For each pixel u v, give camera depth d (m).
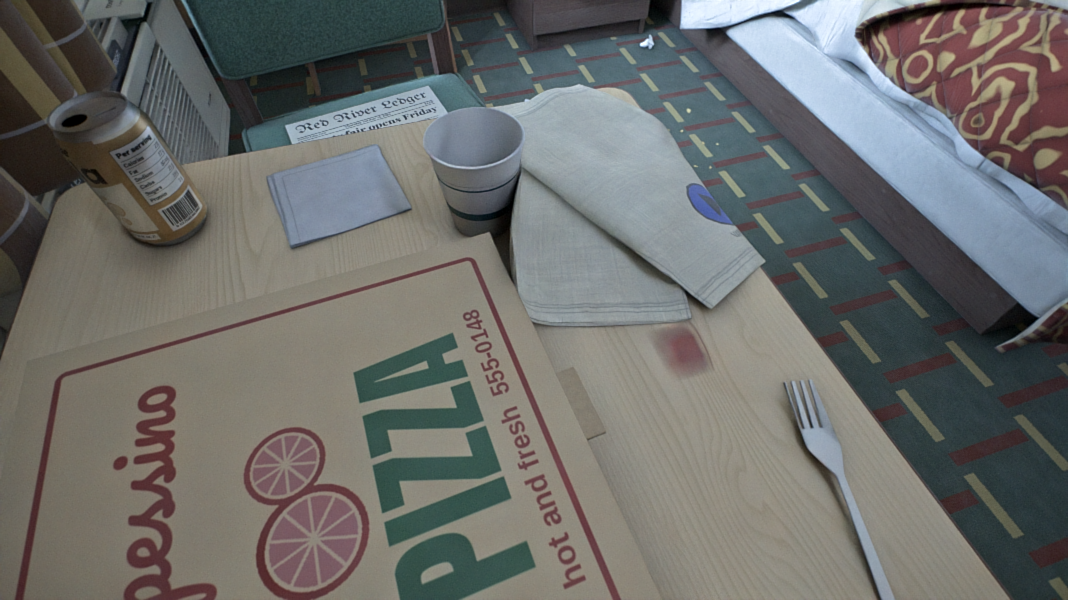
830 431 0.370
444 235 0.494
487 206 0.451
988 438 1.126
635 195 0.486
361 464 0.316
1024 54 0.977
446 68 1.113
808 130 1.656
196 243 0.490
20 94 0.560
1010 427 1.140
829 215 1.539
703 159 1.698
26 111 0.571
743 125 1.808
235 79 0.946
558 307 0.440
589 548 0.287
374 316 0.383
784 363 0.409
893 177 1.344
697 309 0.441
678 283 0.443
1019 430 1.136
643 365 0.408
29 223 0.506
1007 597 0.312
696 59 2.073
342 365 0.358
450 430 0.329
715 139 1.762
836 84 1.444
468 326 0.377
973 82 1.053
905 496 0.347
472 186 0.429
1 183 0.480
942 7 1.096
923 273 1.390
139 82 1.094
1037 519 1.026
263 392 0.346
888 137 1.330
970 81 1.059
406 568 0.282
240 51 0.915
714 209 0.501
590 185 0.499
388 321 0.380
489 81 1.986
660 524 0.338
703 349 0.417
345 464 0.317
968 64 1.060
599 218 0.484
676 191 0.495
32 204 0.517
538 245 0.482
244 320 0.381
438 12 1.027
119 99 0.423
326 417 0.335
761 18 1.658
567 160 0.531
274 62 0.950
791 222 1.523
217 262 0.476
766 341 0.421
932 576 0.319
